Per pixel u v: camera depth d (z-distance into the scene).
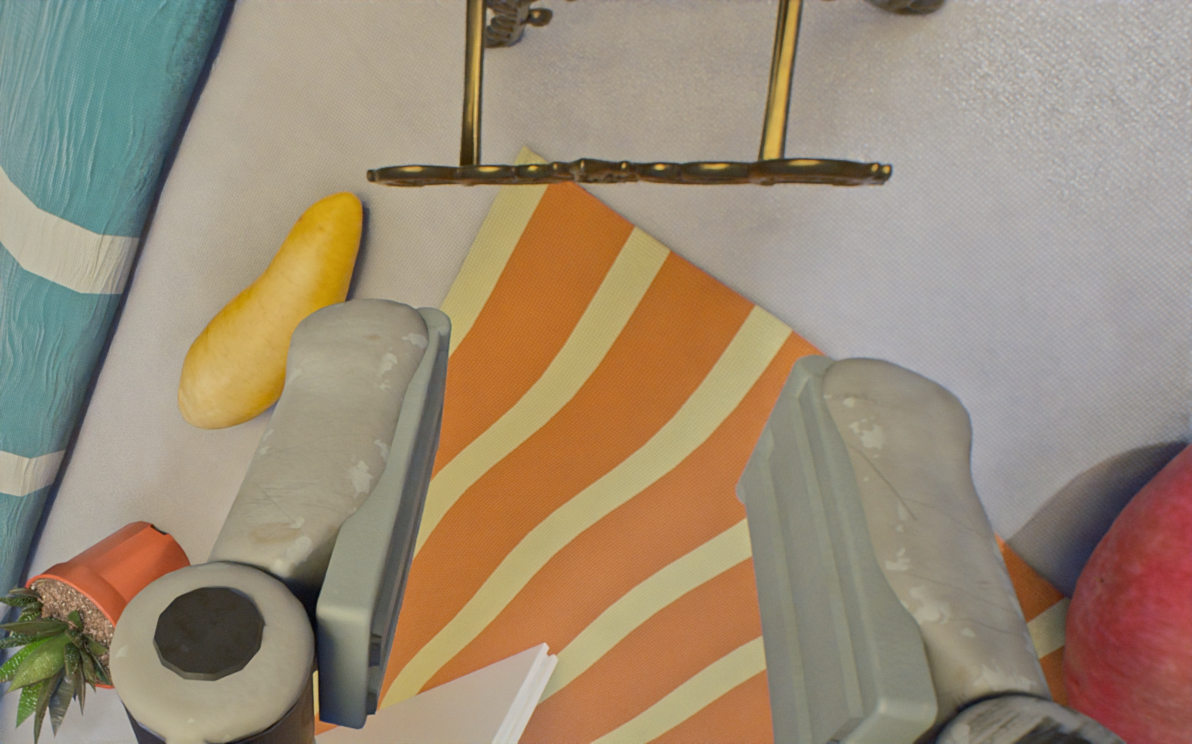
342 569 0.056
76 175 0.381
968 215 0.225
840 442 0.057
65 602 0.500
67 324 0.443
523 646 0.427
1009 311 0.232
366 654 0.057
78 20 0.335
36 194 0.396
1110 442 0.233
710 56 0.242
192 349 0.394
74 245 0.408
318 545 0.058
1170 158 0.190
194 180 0.381
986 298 0.234
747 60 0.237
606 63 0.260
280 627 0.053
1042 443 0.245
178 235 0.405
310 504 0.059
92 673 0.491
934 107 0.216
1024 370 0.237
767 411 0.292
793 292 0.267
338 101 0.321
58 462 0.539
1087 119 0.196
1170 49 0.178
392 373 0.066
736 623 0.348
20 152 0.395
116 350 0.475
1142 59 0.183
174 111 0.351
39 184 0.392
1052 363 0.232
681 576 0.352
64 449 0.530
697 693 0.380
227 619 0.053
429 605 0.448
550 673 0.410
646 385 0.314
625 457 0.337
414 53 0.294
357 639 0.056
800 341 0.272
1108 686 0.220
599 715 0.422
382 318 0.069
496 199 0.307
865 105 0.225
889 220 0.238
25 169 0.396
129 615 0.055
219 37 0.332
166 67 0.334
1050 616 0.268
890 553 0.050
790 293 0.268
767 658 0.062
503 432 0.364
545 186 0.293
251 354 0.367
